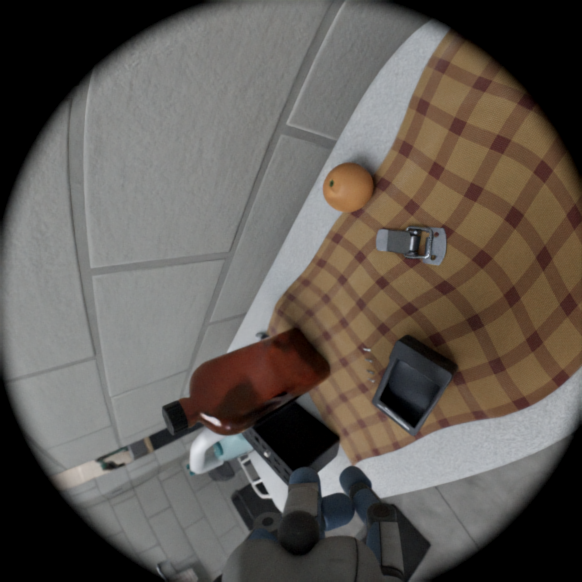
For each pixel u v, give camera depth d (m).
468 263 0.226
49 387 0.447
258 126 0.311
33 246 0.253
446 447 0.273
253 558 0.107
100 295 0.368
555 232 0.174
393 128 0.249
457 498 1.160
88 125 0.206
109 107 0.206
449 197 0.227
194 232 0.385
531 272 0.192
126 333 0.471
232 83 0.253
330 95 0.328
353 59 0.300
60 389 0.473
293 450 0.363
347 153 0.292
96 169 0.241
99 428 0.723
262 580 0.097
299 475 0.193
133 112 0.222
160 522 1.981
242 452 0.552
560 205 0.168
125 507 1.928
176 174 0.300
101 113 0.206
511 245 0.200
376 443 0.343
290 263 0.397
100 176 0.249
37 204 0.226
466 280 0.230
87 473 5.159
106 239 0.308
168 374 0.710
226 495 2.353
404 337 0.273
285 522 0.124
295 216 0.495
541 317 0.192
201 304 0.543
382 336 0.306
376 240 0.283
